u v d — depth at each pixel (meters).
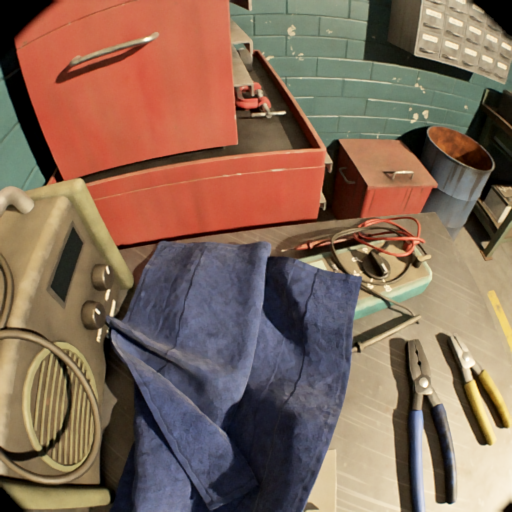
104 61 0.289
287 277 0.352
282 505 0.192
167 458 0.242
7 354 0.153
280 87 0.620
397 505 0.224
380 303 0.341
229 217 0.517
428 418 0.281
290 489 0.201
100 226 0.296
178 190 0.451
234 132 0.431
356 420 0.289
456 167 1.135
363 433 0.280
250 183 0.465
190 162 0.420
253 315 0.340
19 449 0.132
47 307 0.210
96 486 0.213
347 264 0.365
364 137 1.398
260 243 0.395
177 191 0.453
